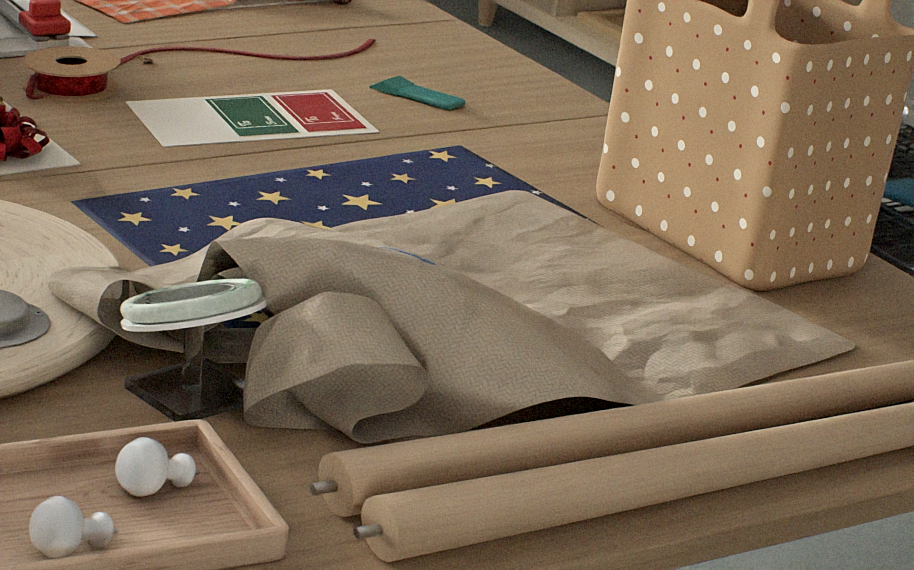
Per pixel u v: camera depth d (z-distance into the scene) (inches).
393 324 43.47
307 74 63.92
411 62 65.85
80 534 36.49
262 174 55.79
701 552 40.34
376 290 43.60
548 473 39.47
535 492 38.96
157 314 41.20
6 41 64.09
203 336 46.28
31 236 48.69
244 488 39.01
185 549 36.83
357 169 56.70
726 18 49.53
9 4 66.51
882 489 42.35
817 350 47.95
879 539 90.80
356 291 43.69
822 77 48.05
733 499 41.50
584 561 38.88
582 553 39.12
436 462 39.76
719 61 50.18
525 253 52.00
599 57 141.28
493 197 55.30
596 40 141.20
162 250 50.58
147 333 45.02
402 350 42.02
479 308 43.57
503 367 42.67
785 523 41.13
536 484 39.10
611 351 47.08
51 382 43.73
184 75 62.94
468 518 38.18
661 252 53.06
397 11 71.00
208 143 57.61
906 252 114.15
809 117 48.56
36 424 41.98
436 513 37.91
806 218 50.53
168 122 58.88
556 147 59.63
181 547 36.77
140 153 56.54
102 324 43.83
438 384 43.03
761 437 41.82
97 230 51.41
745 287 51.32
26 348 43.28
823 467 43.05
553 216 54.32
